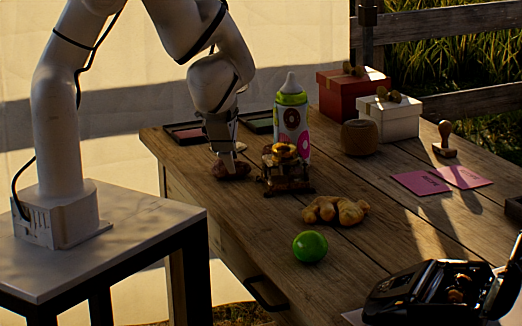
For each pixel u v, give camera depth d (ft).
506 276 4.007
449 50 19.173
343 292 4.768
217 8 5.276
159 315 9.264
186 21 5.184
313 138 7.221
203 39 5.228
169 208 5.719
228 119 5.479
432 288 4.398
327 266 5.070
